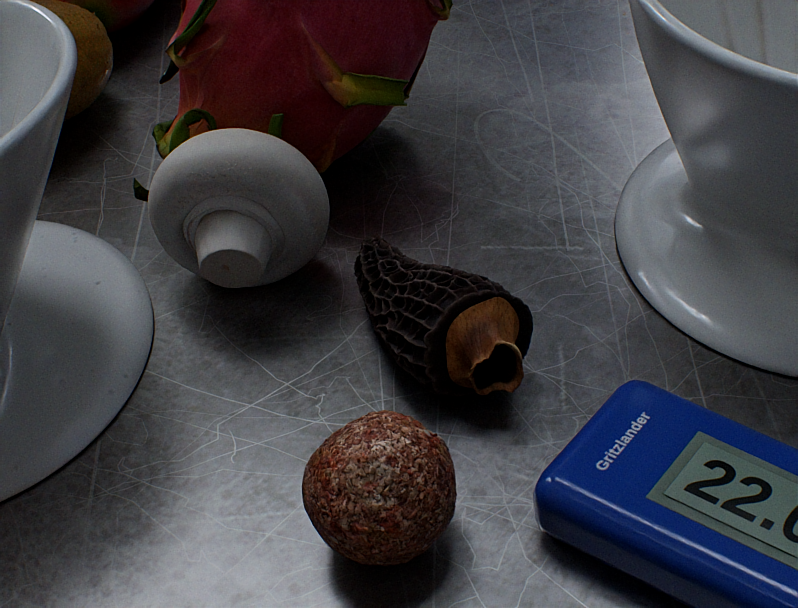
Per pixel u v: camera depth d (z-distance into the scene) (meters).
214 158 0.328
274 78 0.357
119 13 0.451
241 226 0.332
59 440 0.317
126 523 0.300
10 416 0.323
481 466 0.303
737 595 0.250
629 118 0.401
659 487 0.269
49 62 0.314
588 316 0.337
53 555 0.295
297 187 0.333
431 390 0.315
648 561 0.262
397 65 0.371
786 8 0.349
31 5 0.323
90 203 0.397
